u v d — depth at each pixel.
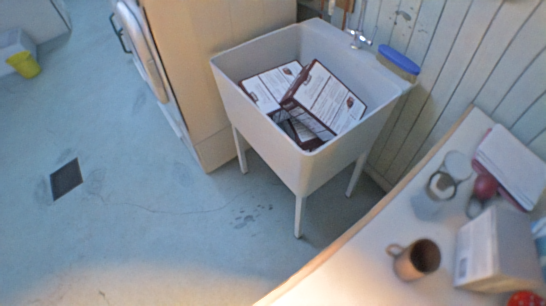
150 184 1.659
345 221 1.531
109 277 1.282
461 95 0.889
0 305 1.142
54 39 2.986
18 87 2.345
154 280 1.301
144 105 2.089
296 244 1.453
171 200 1.597
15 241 1.357
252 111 0.891
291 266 1.380
